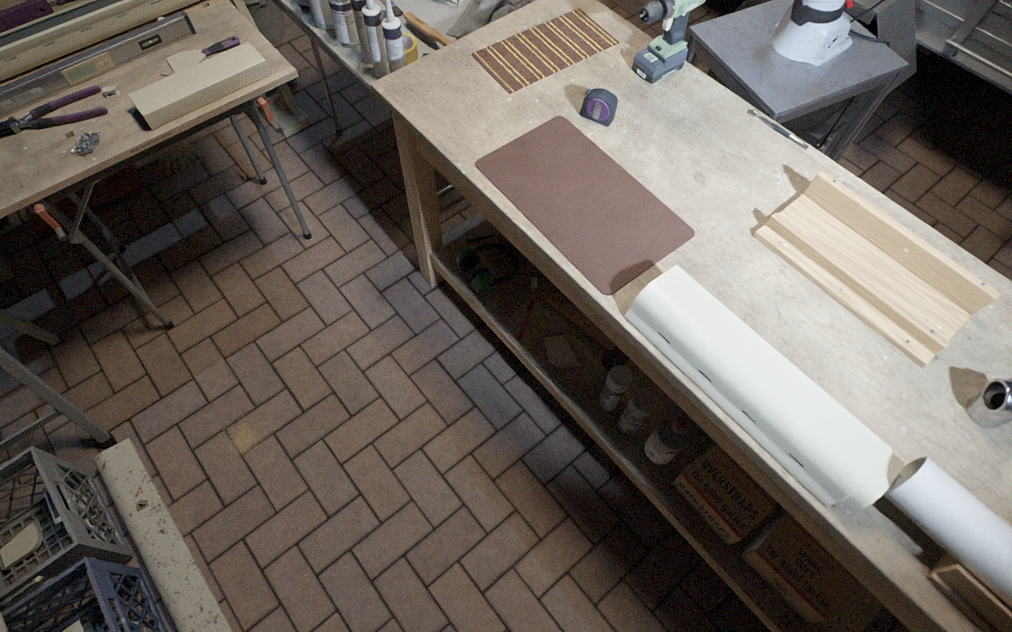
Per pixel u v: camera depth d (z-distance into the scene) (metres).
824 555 1.475
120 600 1.516
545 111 1.463
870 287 1.165
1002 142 2.663
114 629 1.405
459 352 2.095
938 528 0.900
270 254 2.290
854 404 1.091
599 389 1.802
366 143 2.594
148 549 1.676
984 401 1.051
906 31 2.127
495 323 1.909
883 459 0.966
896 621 1.699
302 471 1.876
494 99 1.481
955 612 0.922
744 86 1.589
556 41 1.592
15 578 1.691
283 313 2.161
